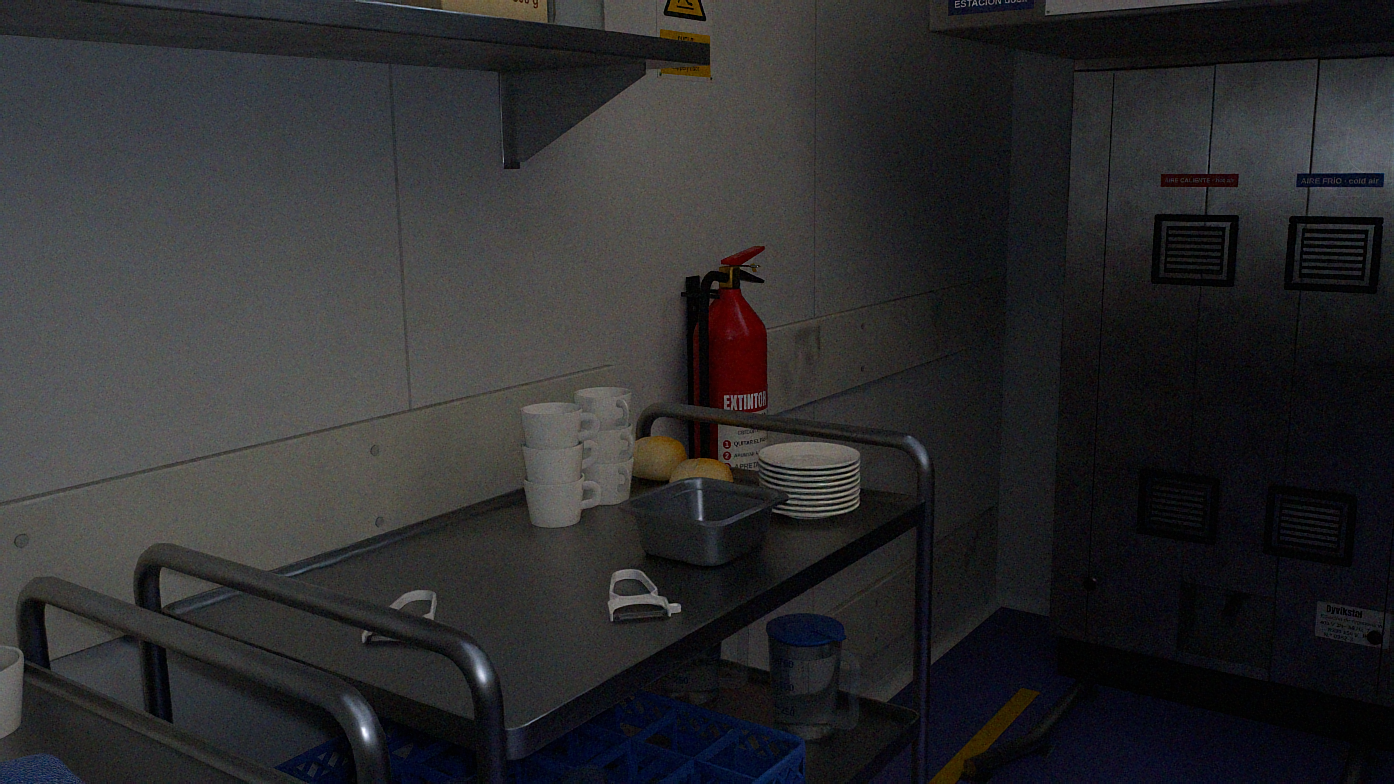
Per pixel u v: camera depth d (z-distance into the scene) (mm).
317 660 1182
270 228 1475
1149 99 2806
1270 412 2767
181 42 1291
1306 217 2645
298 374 1530
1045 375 3530
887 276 2895
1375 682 2734
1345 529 2717
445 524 1620
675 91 2126
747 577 1403
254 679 943
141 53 1320
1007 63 3392
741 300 2153
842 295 2716
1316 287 2656
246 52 1414
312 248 1529
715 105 2232
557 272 1916
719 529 1392
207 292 1413
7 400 1238
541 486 1583
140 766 977
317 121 1516
